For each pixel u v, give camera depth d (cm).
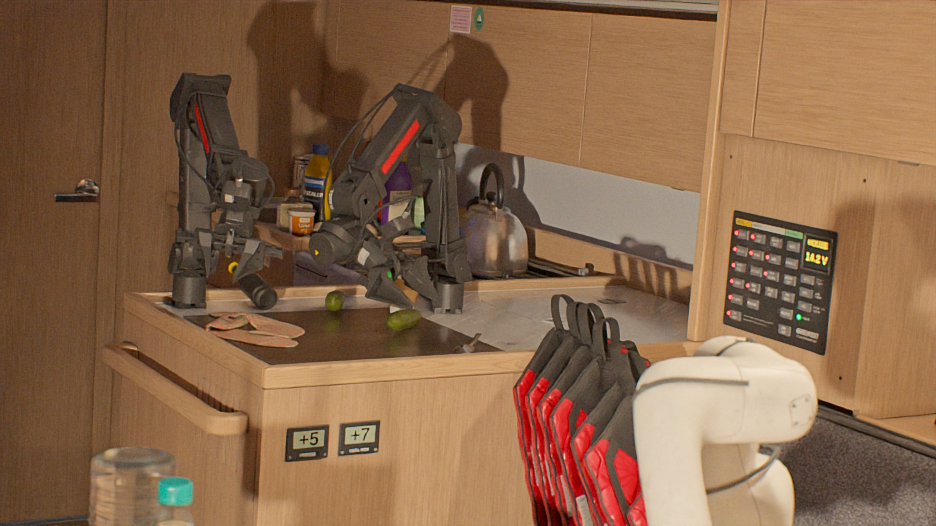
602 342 257.5
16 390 432.8
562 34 360.8
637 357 251.1
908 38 244.8
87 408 444.1
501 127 383.1
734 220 281.8
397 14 424.9
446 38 403.8
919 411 267.1
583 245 368.5
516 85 377.2
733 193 282.4
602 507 231.6
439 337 284.4
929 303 263.8
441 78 406.3
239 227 261.9
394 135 288.2
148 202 442.8
